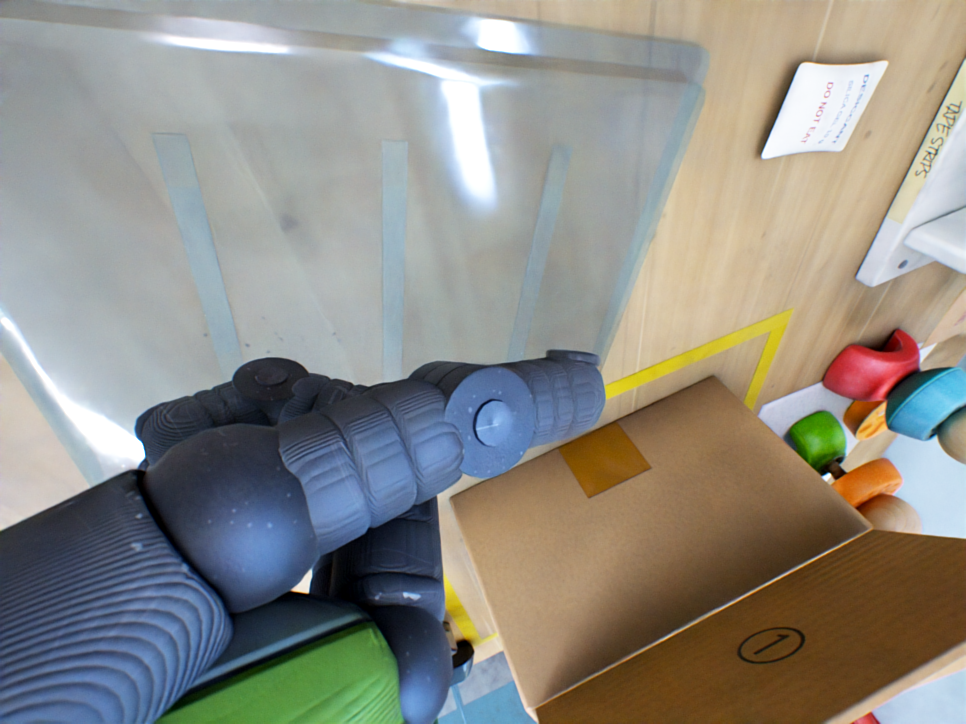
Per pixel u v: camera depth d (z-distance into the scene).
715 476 0.305
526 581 0.285
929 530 0.683
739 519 0.284
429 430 0.064
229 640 0.051
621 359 0.303
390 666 0.055
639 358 0.310
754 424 0.324
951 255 0.285
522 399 0.073
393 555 0.068
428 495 0.067
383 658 0.055
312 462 0.056
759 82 0.209
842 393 0.426
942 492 0.644
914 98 0.250
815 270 0.319
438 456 0.065
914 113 0.257
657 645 0.246
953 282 0.407
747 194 0.250
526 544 0.299
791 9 0.192
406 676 0.056
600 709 0.212
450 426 0.066
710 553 0.275
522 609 0.275
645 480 0.312
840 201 0.282
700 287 0.286
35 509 0.214
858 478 0.426
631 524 0.295
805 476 0.294
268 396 0.090
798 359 0.394
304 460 0.056
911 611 0.181
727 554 0.273
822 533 0.270
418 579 0.066
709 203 0.244
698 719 0.176
